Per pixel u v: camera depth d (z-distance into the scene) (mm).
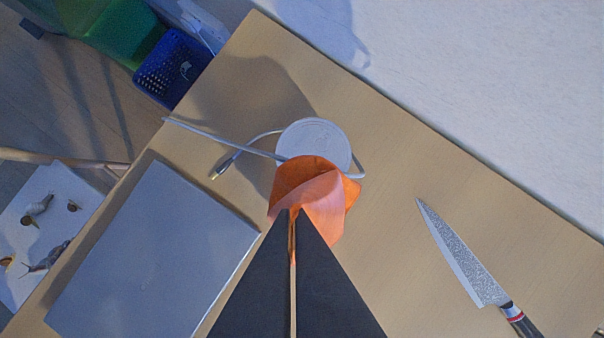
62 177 890
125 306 525
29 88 1428
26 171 1387
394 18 371
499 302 496
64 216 877
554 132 362
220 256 522
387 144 544
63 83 1418
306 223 167
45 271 852
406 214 529
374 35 430
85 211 874
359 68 550
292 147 448
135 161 575
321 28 513
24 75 1437
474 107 423
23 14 1287
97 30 1018
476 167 529
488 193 523
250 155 560
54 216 879
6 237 884
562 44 260
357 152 546
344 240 532
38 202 860
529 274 505
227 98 574
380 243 528
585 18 230
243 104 571
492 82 356
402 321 512
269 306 131
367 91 556
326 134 445
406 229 527
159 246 531
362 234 531
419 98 502
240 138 565
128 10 1069
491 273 510
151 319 520
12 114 1421
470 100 415
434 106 493
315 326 121
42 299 561
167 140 575
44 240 874
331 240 321
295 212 174
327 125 447
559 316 495
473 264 505
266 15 616
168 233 533
